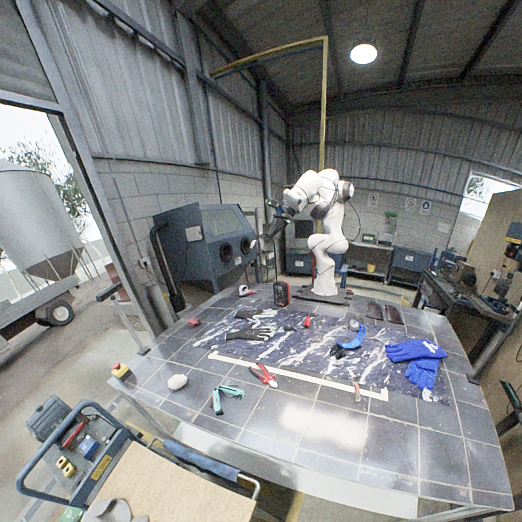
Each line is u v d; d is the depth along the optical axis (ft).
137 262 4.236
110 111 1.659
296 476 3.572
